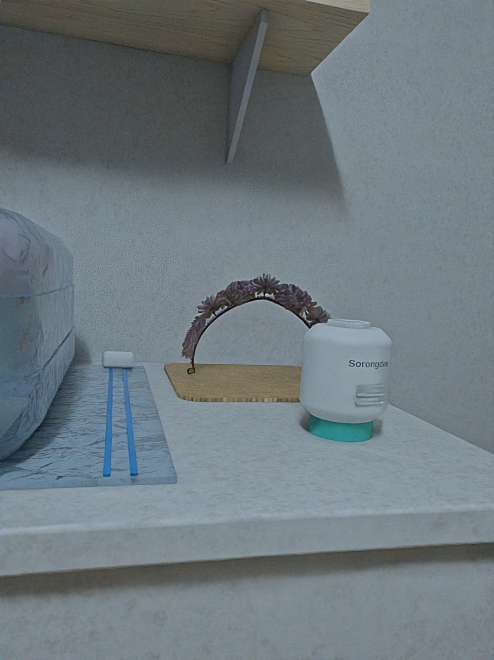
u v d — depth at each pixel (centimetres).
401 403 79.6
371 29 72.5
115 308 68.2
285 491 28.9
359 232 75.1
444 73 75.7
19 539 23.1
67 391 49.3
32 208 64.6
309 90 71.3
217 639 27.1
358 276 75.8
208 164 69.1
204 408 46.0
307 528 26.4
